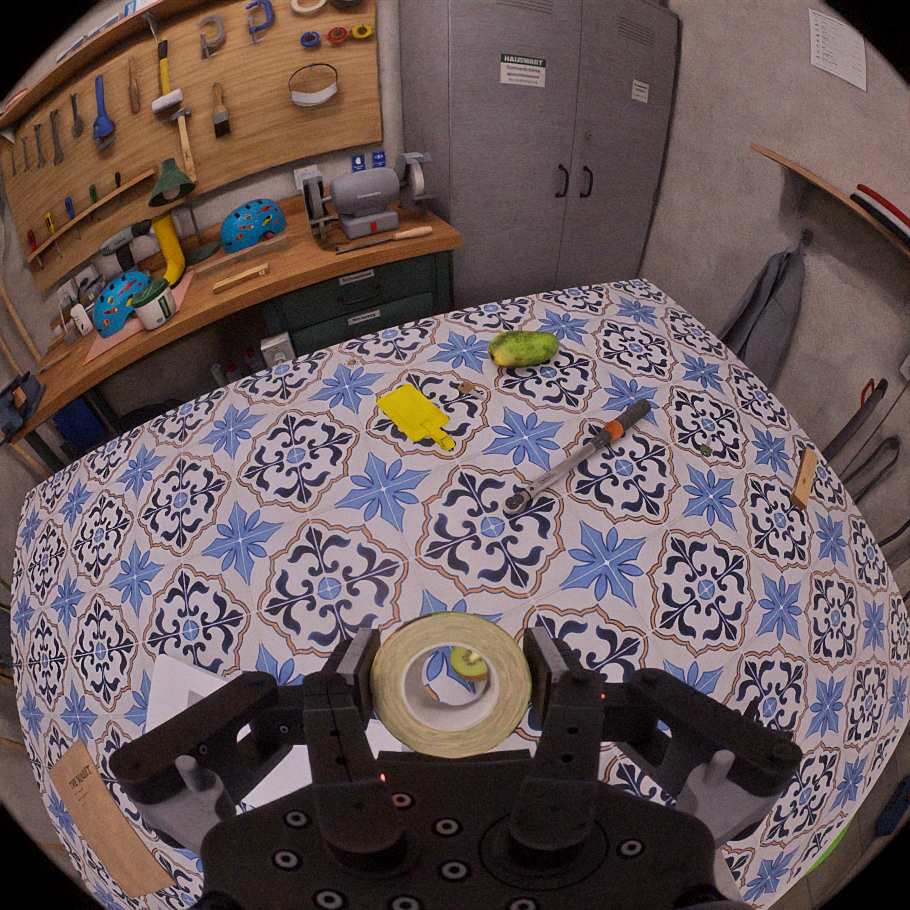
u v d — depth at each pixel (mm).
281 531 484
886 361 587
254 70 622
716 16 358
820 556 431
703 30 464
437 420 588
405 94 919
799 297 828
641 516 497
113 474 531
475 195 1002
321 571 453
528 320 757
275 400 629
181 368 1402
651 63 684
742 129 686
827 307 755
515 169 968
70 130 332
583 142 941
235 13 374
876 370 639
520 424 593
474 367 669
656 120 902
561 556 467
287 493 519
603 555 466
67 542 434
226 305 788
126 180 669
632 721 78
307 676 87
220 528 482
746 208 882
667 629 401
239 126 775
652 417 605
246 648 385
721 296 1187
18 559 383
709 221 1066
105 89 313
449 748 96
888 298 502
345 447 567
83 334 794
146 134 586
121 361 710
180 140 690
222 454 560
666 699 71
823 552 434
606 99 810
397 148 1136
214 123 695
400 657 110
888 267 453
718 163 875
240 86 649
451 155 871
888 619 323
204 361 1448
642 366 682
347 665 98
